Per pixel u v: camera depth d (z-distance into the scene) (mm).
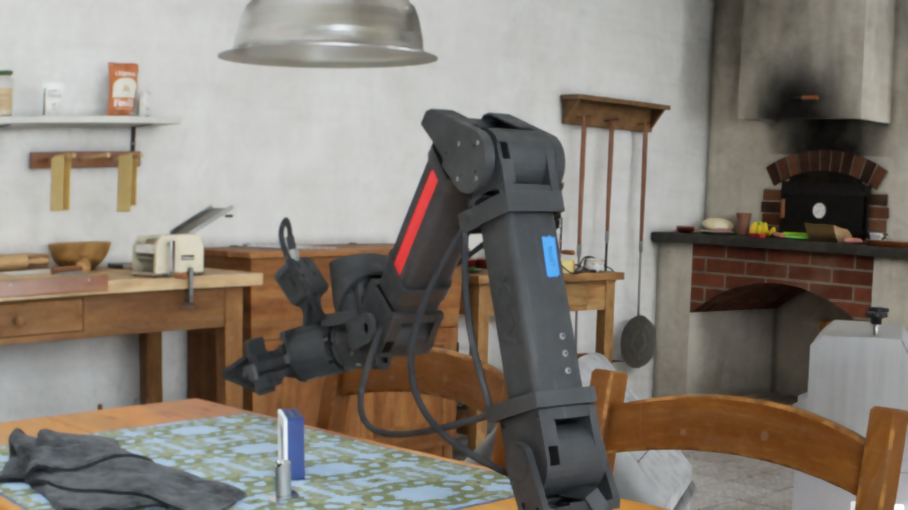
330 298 4664
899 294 5985
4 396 4135
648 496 1989
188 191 4636
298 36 1093
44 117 3877
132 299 3783
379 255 1303
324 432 1767
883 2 6130
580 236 6267
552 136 1109
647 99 6624
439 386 1902
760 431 1541
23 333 3486
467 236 1094
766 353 7384
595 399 1079
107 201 4358
